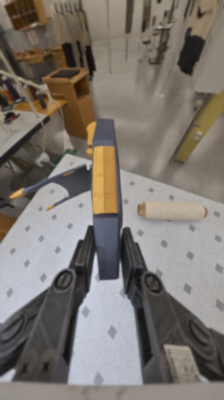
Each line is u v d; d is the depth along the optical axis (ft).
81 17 6.254
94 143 0.321
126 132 6.172
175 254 1.135
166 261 1.116
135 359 0.817
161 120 6.453
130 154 5.286
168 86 8.829
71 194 0.472
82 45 6.955
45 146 6.380
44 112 2.816
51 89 4.542
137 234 1.276
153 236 1.246
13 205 4.552
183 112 6.687
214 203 1.344
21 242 1.364
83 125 5.441
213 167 4.472
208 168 4.472
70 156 2.038
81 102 4.728
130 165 4.952
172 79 9.529
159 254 1.154
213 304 0.915
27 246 1.333
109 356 0.839
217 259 1.068
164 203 1.194
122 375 0.784
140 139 5.759
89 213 1.460
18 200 4.699
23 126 2.575
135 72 11.398
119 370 0.798
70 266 0.188
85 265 0.174
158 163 4.856
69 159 2.001
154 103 7.565
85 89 4.941
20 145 2.358
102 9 24.412
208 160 4.674
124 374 0.785
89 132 0.352
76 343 0.893
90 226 0.272
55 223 1.442
